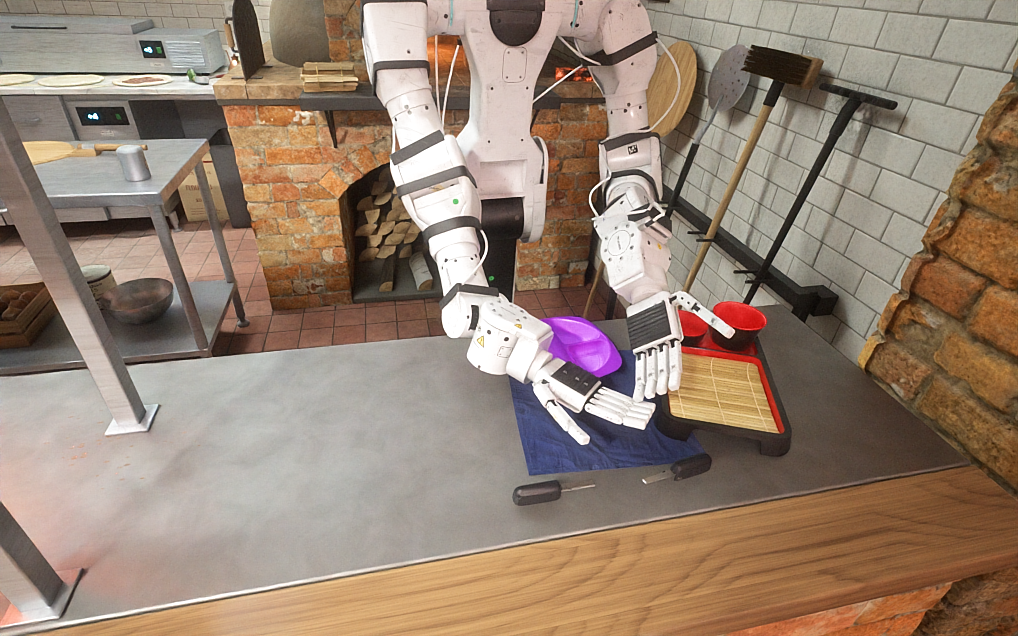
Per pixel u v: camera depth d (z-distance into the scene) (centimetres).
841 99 131.7
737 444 79.5
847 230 133.3
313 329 260.2
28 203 58.4
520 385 88.6
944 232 81.2
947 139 107.7
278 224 248.5
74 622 55.0
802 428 82.9
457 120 239.2
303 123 225.9
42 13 325.0
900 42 115.7
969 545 66.6
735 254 157.6
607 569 62.1
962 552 65.8
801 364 96.7
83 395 82.7
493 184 119.7
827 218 139.0
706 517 68.6
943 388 84.4
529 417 82.4
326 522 65.8
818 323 145.0
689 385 87.3
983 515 70.5
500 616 57.1
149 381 86.0
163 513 65.9
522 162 118.5
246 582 59.1
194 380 86.6
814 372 94.9
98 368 71.1
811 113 141.2
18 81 285.5
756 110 161.7
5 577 51.9
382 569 61.3
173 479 70.2
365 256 311.8
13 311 200.0
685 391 86.1
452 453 75.8
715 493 71.8
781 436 76.8
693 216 177.7
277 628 55.2
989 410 78.6
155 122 326.9
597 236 294.9
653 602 59.0
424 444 77.0
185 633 54.4
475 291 87.0
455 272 88.2
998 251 74.6
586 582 60.6
